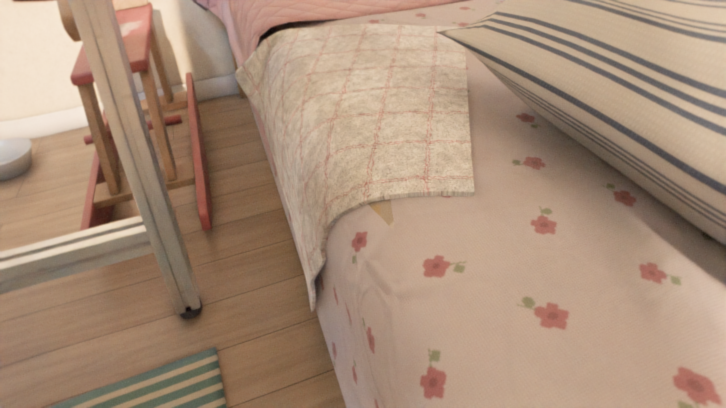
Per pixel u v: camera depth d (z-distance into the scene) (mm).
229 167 1355
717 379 214
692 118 242
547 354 227
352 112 433
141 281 1016
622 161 307
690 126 242
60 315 943
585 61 302
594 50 299
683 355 224
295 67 537
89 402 782
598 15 303
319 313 532
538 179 340
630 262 274
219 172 1336
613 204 316
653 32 270
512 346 233
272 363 850
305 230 456
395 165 362
